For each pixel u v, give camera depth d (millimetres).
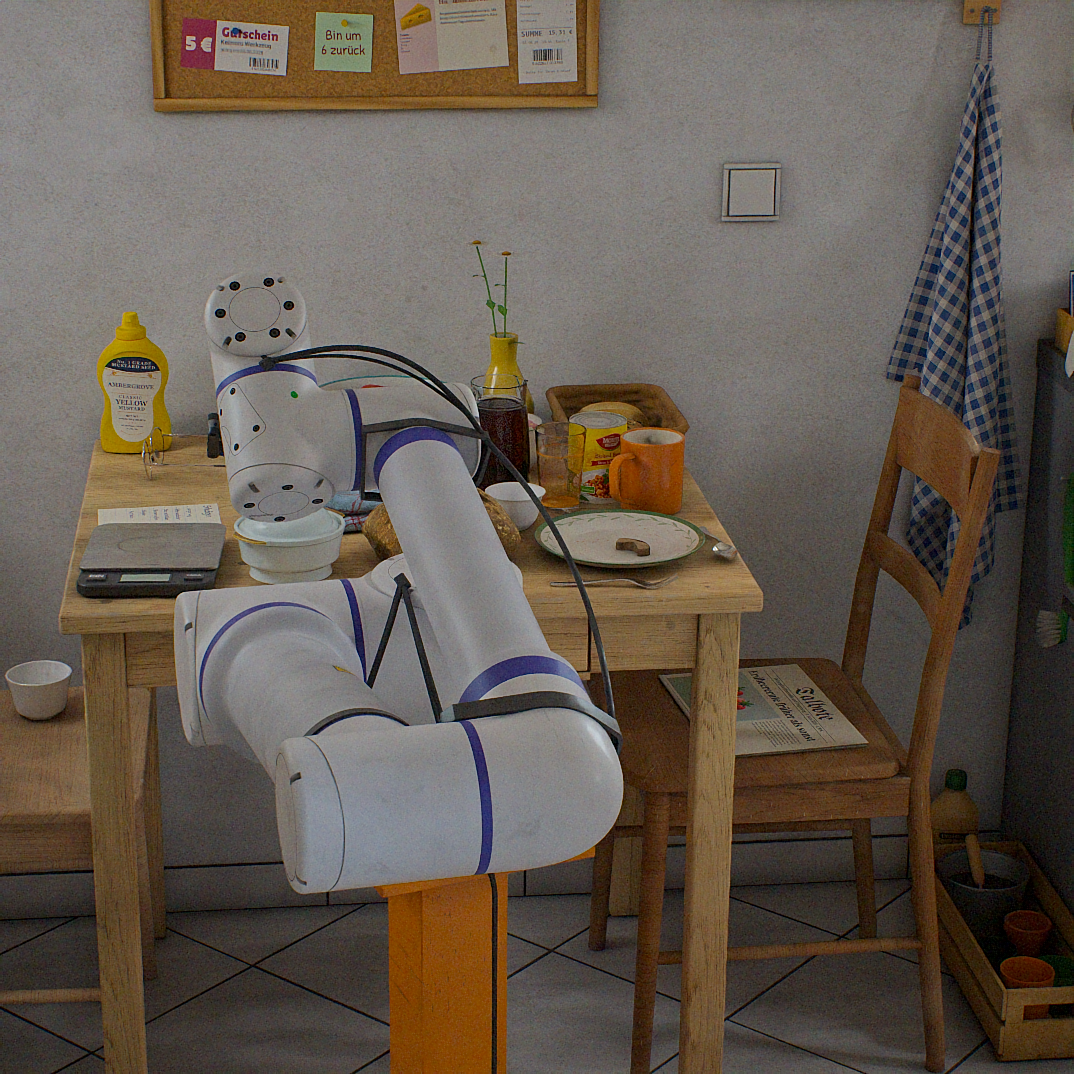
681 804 2970
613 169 3259
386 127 3204
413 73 3174
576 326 3325
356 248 3253
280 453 2232
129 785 2720
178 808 3494
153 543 2784
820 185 3300
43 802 2857
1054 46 3275
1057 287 3389
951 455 3038
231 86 3152
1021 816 3554
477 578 2033
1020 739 3549
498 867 1816
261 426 2245
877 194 3314
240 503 2251
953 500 3031
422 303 3289
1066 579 3212
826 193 3305
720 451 3411
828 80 3253
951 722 3596
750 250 3319
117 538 2801
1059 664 3364
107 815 2727
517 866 1821
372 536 2787
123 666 2672
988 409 3315
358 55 3157
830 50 3240
